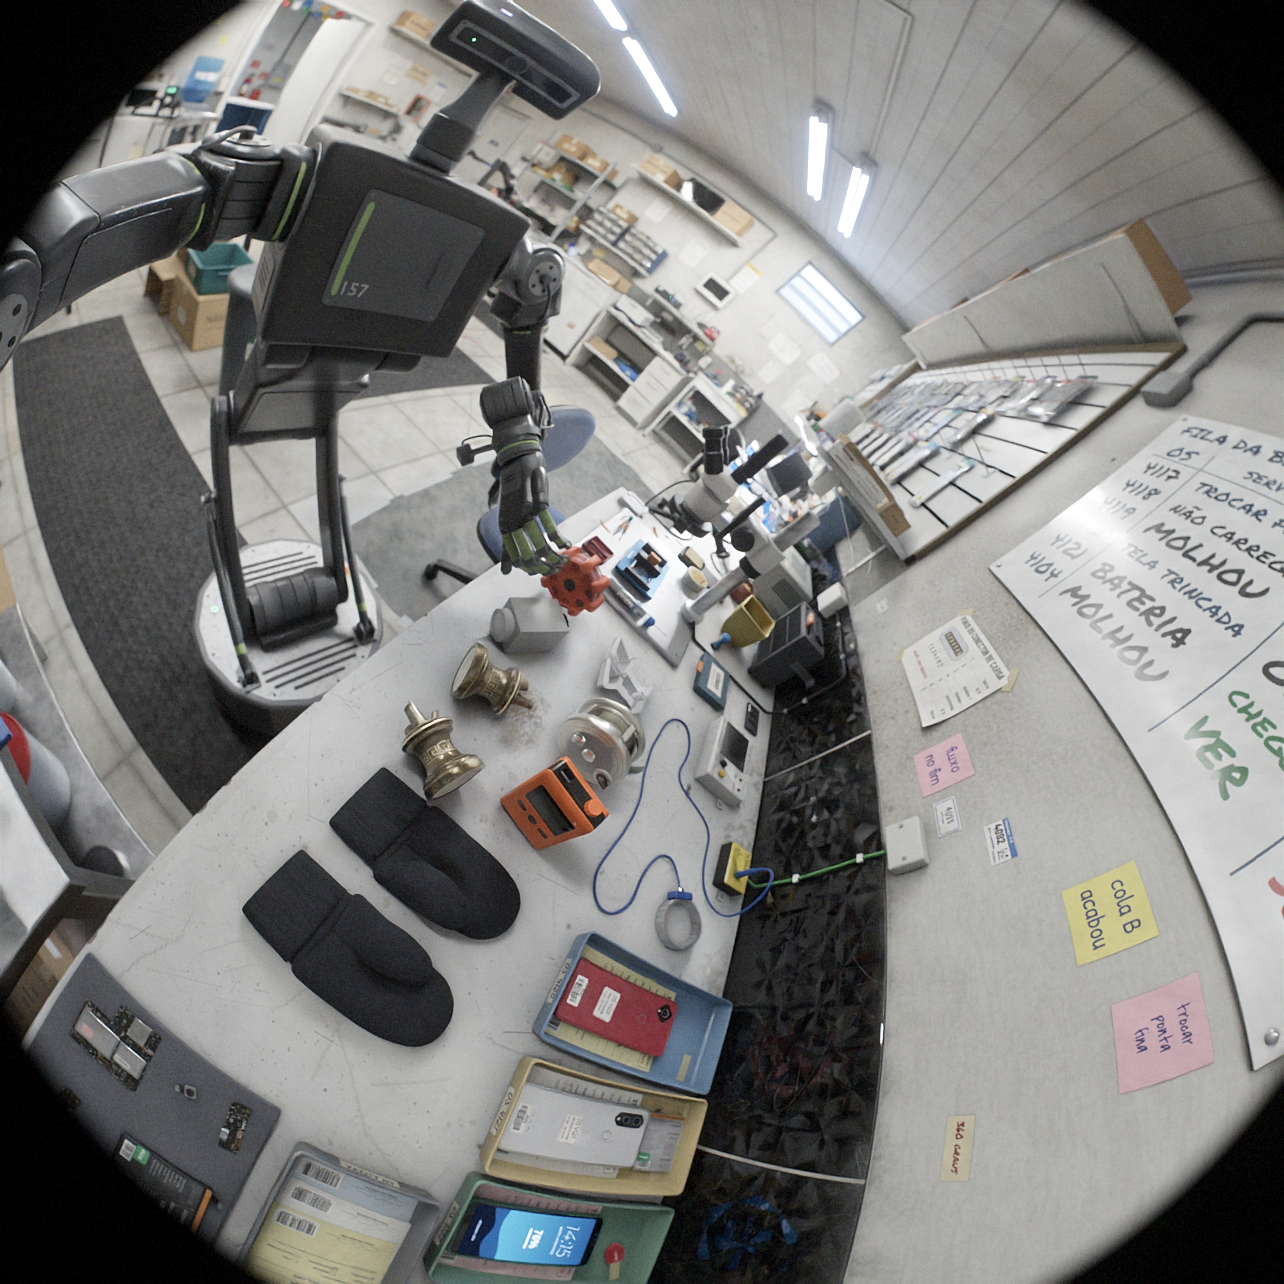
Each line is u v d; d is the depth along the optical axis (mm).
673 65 1212
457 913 287
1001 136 511
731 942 488
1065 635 413
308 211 182
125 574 591
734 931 502
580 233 3191
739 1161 214
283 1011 159
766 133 1585
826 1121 213
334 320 313
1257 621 163
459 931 292
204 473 887
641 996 356
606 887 428
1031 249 915
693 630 831
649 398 3666
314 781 284
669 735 641
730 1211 162
